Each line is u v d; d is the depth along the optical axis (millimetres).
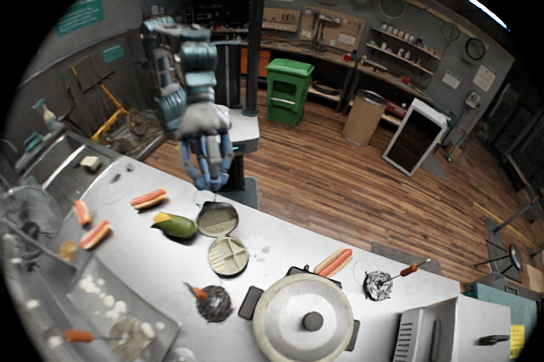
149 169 622
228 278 447
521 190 2623
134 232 475
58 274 330
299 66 1828
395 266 507
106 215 487
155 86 483
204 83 312
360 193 1890
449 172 2481
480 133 4726
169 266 439
